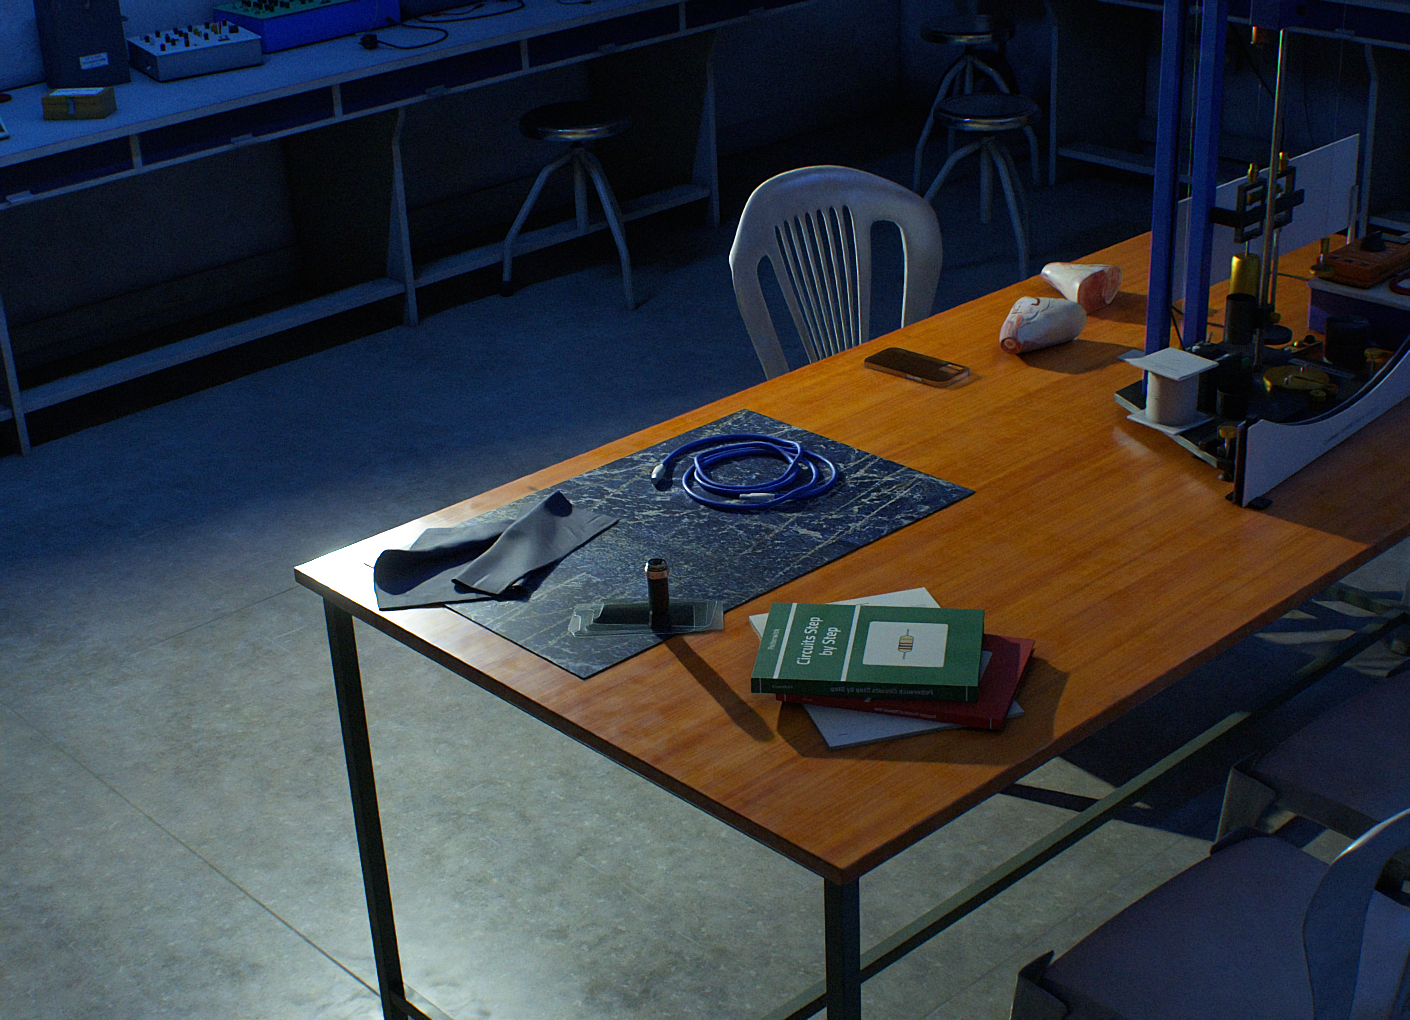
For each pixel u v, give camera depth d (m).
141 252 5.560
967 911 2.939
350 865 3.311
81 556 4.386
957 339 3.154
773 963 3.035
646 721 2.191
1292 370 2.892
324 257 5.783
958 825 3.331
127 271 5.548
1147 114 6.654
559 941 3.107
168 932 3.168
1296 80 6.205
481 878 3.263
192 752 3.645
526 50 5.489
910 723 2.152
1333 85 6.117
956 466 2.736
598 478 2.752
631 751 2.138
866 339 3.694
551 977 3.029
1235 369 2.809
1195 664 2.266
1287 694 3.409
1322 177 3.202
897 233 6.088
